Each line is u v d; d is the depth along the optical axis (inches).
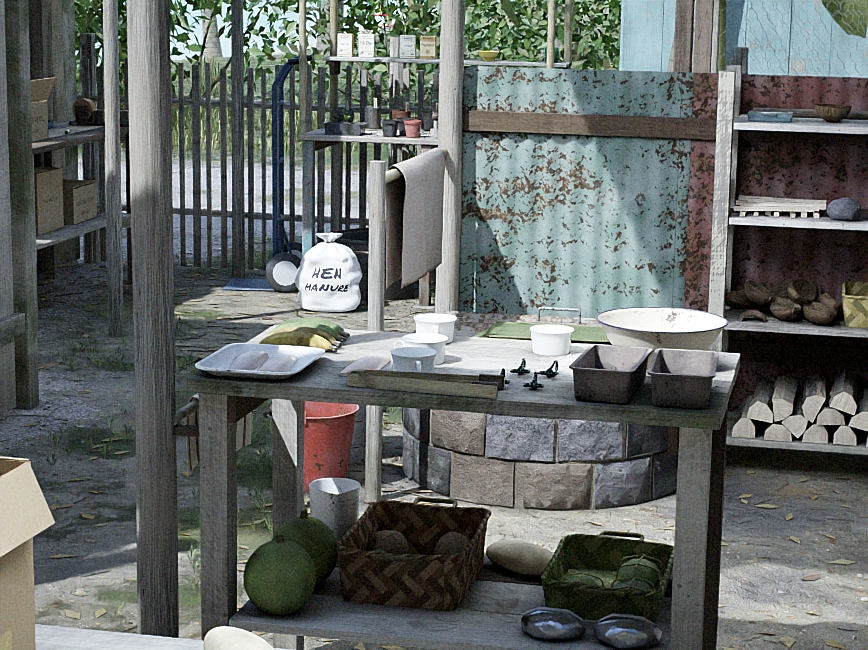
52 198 354.10
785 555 213.96
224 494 153.87
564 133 259.30
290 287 375.36
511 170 262.92
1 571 100.23
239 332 335.84
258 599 154.95
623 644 149.48
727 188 240.46
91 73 400.52
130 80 148.41
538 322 256.51
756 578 205.77
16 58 266.24
